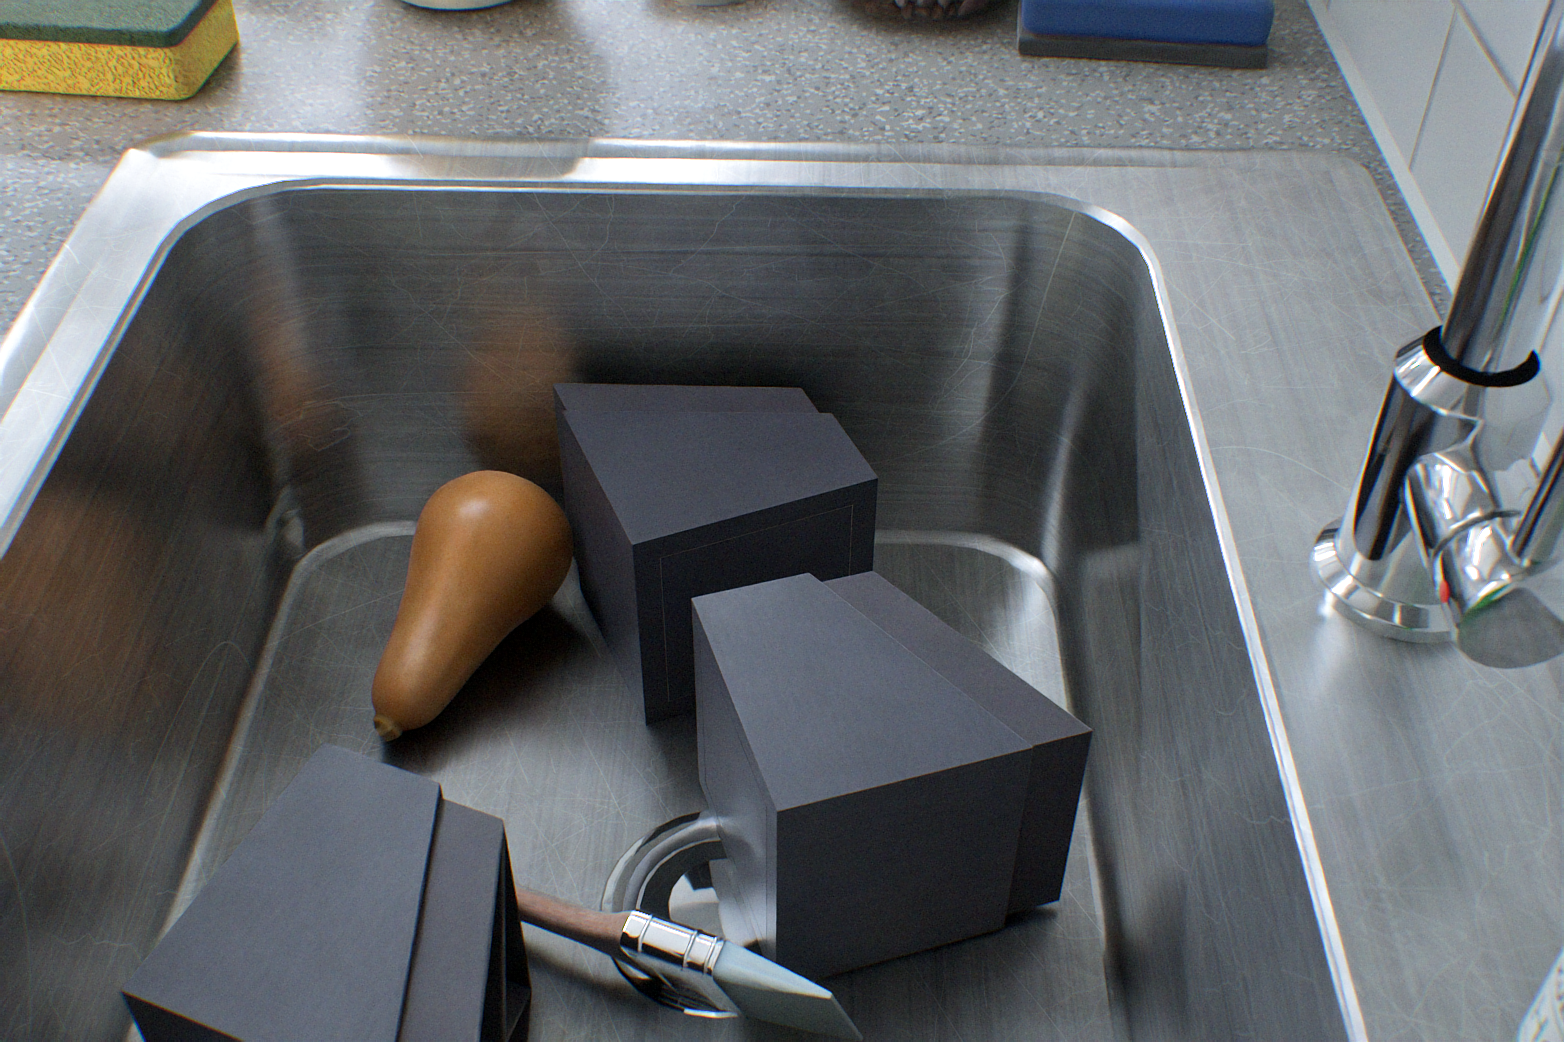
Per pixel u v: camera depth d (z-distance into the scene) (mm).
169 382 624
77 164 673
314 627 717
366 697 687
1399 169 674
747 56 749
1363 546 473
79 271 609
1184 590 547
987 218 665
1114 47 745
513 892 541
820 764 531
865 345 703
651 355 708
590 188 662
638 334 702
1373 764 441
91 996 548
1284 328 590
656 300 691
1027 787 556
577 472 671
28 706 513
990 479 743
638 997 583
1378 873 415
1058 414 707
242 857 504
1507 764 441
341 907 491
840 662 565
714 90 725
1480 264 415
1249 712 472
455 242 676
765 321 697
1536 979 392
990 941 602
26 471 526
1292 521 513
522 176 664
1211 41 740
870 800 528
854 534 654
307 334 699
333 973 474
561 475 748
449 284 688
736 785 576
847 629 576
